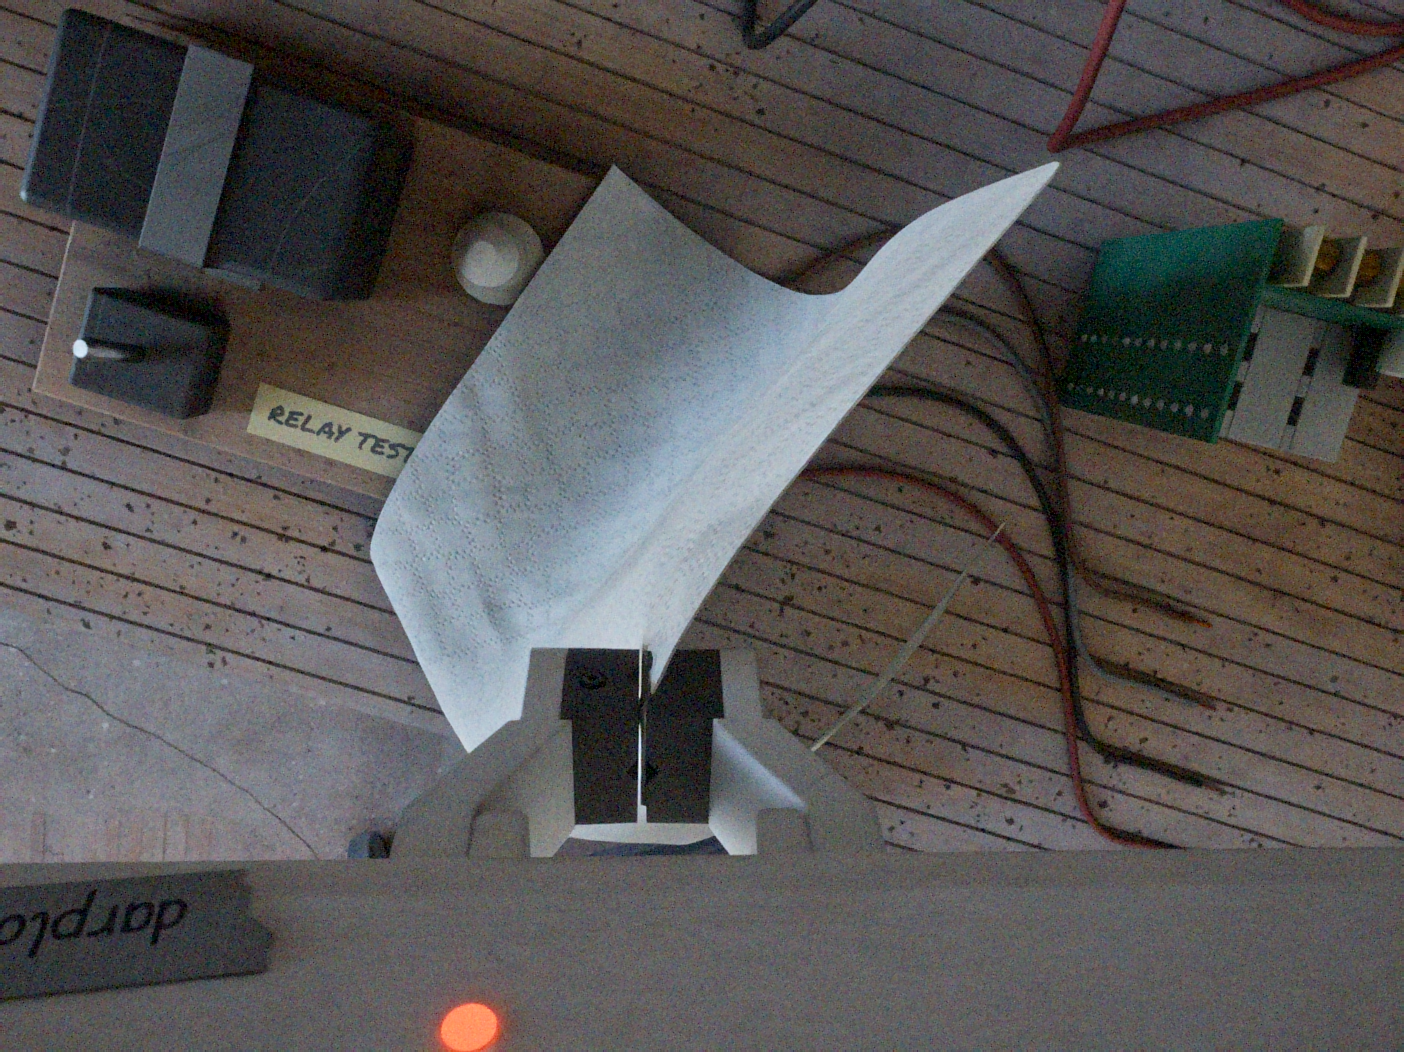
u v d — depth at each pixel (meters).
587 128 0.325
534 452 0.320
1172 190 0.339
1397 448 0.359
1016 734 0.367
